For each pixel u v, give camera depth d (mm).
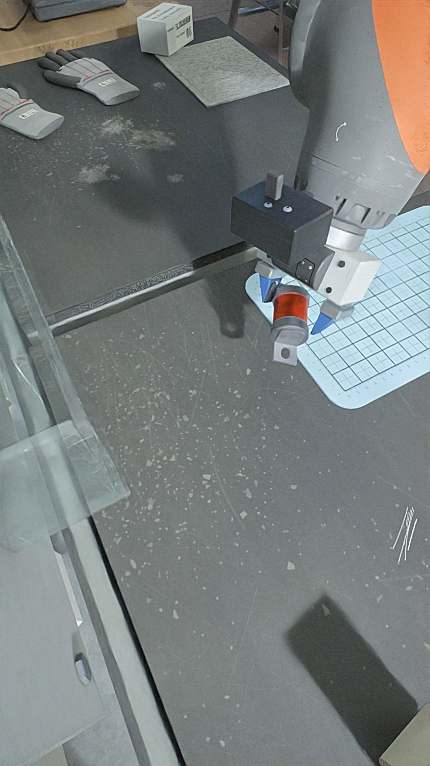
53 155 769
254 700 353
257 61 943
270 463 460
